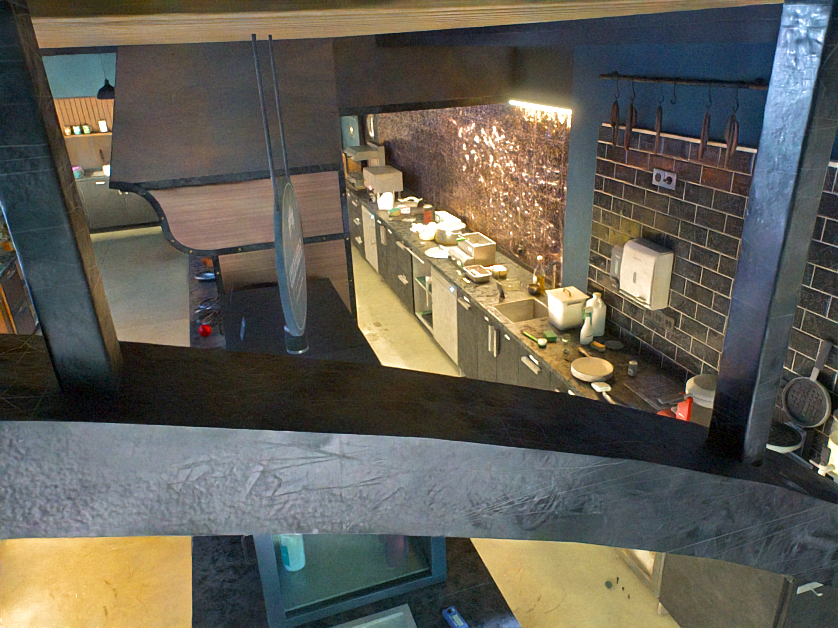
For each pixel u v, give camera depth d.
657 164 3.392
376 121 8.985
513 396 0.292
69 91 9.985
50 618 3.339
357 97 4.585
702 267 3.207
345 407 0.233
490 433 0.247
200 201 3.550
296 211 1.475
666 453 0.289
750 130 2.799
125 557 3.707
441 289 5.513
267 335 3.076
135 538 3.845
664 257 3.372
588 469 0.259
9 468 0.183
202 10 0.380
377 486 0.228
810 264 2.621
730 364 0.313
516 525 0.258
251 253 3.750
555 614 3.213
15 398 0.189
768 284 0.283
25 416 0.181
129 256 9.094
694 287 3.281
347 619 2.161
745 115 2.811
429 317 6.355
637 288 3.528
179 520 0.207
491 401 0.278
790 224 0.269
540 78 4.568
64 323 0.190
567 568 3.481
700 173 3.113
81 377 0.197
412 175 7.822
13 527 0.190
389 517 0.235
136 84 3.246
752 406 0.305
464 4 0.427
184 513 0.207
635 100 3.488
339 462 0.219
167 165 3.432
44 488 0.188
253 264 3.778
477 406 0.268
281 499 0.217
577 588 3.355
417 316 6.626
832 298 2.552
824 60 0.243
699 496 0.289
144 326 6.774
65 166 0.186
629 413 0.327
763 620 2.475
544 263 4.971
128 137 3.324
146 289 7.815
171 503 0.204
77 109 10.103
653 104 3.357
